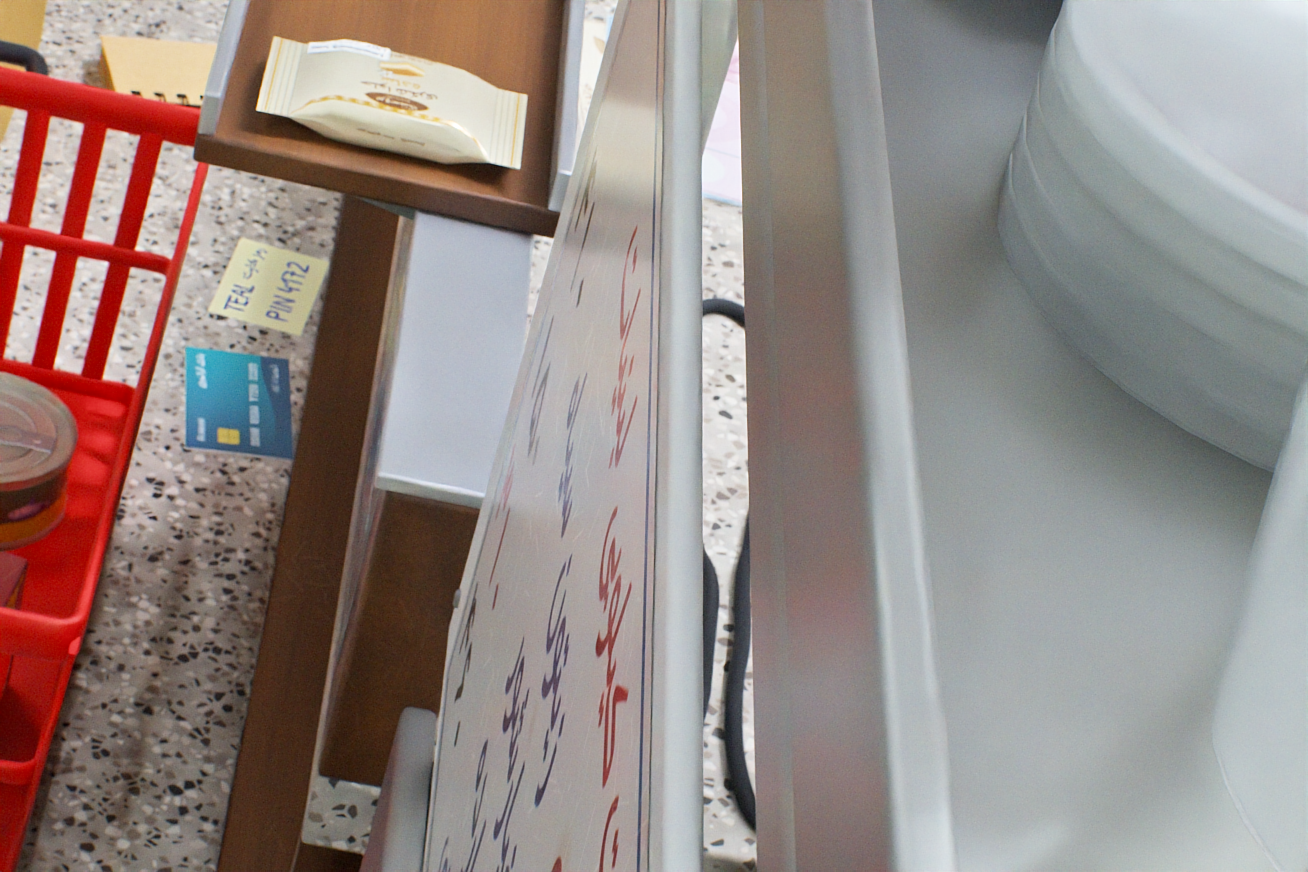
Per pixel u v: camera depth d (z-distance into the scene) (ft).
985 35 1.823
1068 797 1.255
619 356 1.995
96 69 5.655
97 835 4.052
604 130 2.432
